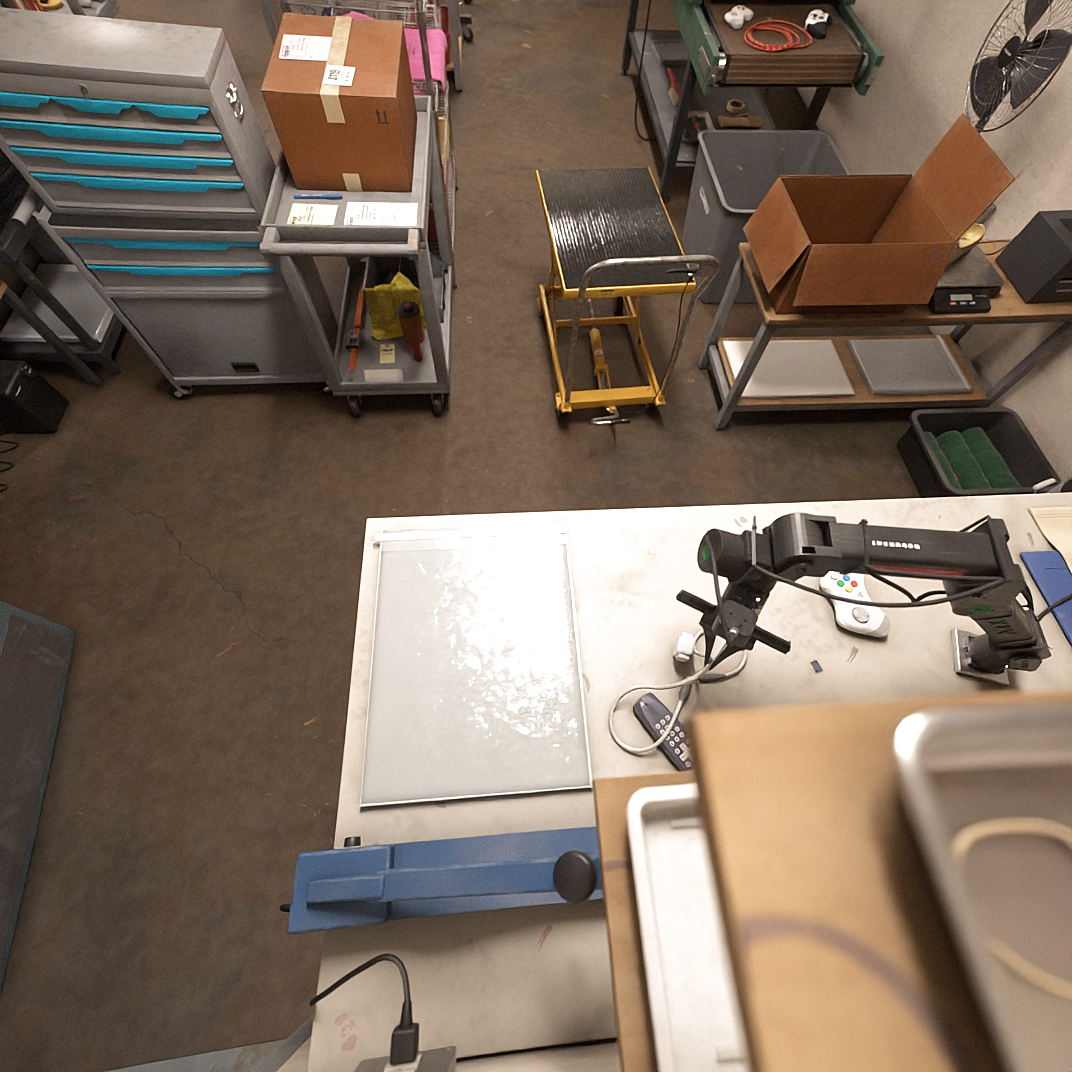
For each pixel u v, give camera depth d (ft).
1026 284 6.373
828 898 0.599
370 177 5.585
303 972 4.684
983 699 0.714
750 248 6.647
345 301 7.704
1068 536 3.667
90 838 5.066
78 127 4.930
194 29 5.024
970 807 0.647
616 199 6.786
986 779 0.662
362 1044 2.289
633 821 1.455
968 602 2.301
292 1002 4.595
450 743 2.810
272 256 5.046
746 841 0.620
